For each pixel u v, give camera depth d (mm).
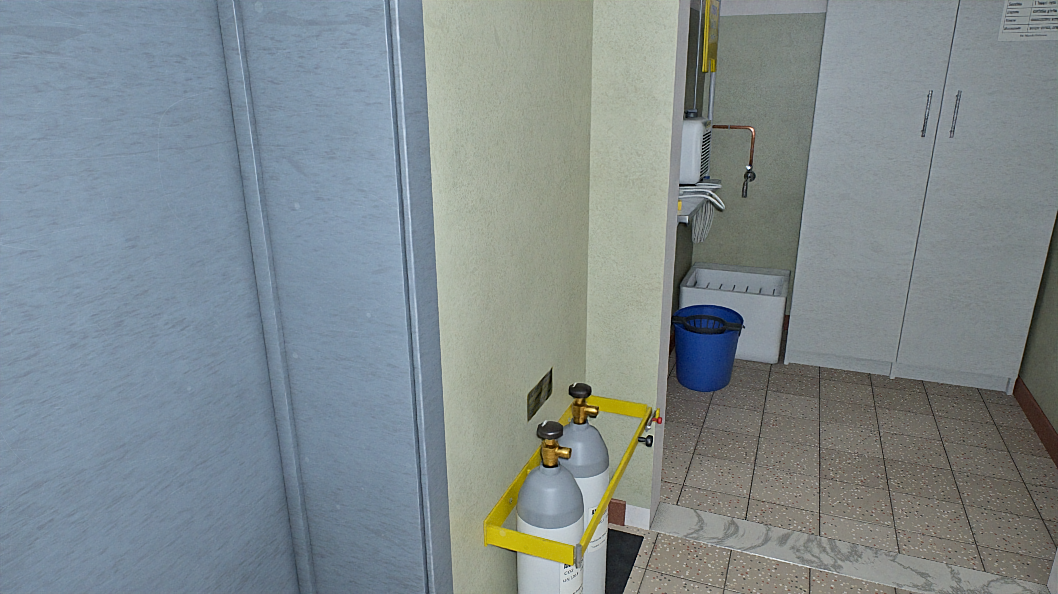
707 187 2313
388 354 1009
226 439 1029
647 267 1740
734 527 1983
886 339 2871
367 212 947
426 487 1070
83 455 819
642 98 1621
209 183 947
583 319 1816
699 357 2757
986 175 2567
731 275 3370
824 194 2794
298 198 985
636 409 1819
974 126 2535
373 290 984
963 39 2469
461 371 1163
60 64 743
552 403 1649
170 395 926
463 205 1102
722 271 3380
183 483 963
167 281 901
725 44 3208
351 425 1079
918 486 2173
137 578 909
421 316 992
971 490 2151
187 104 899
